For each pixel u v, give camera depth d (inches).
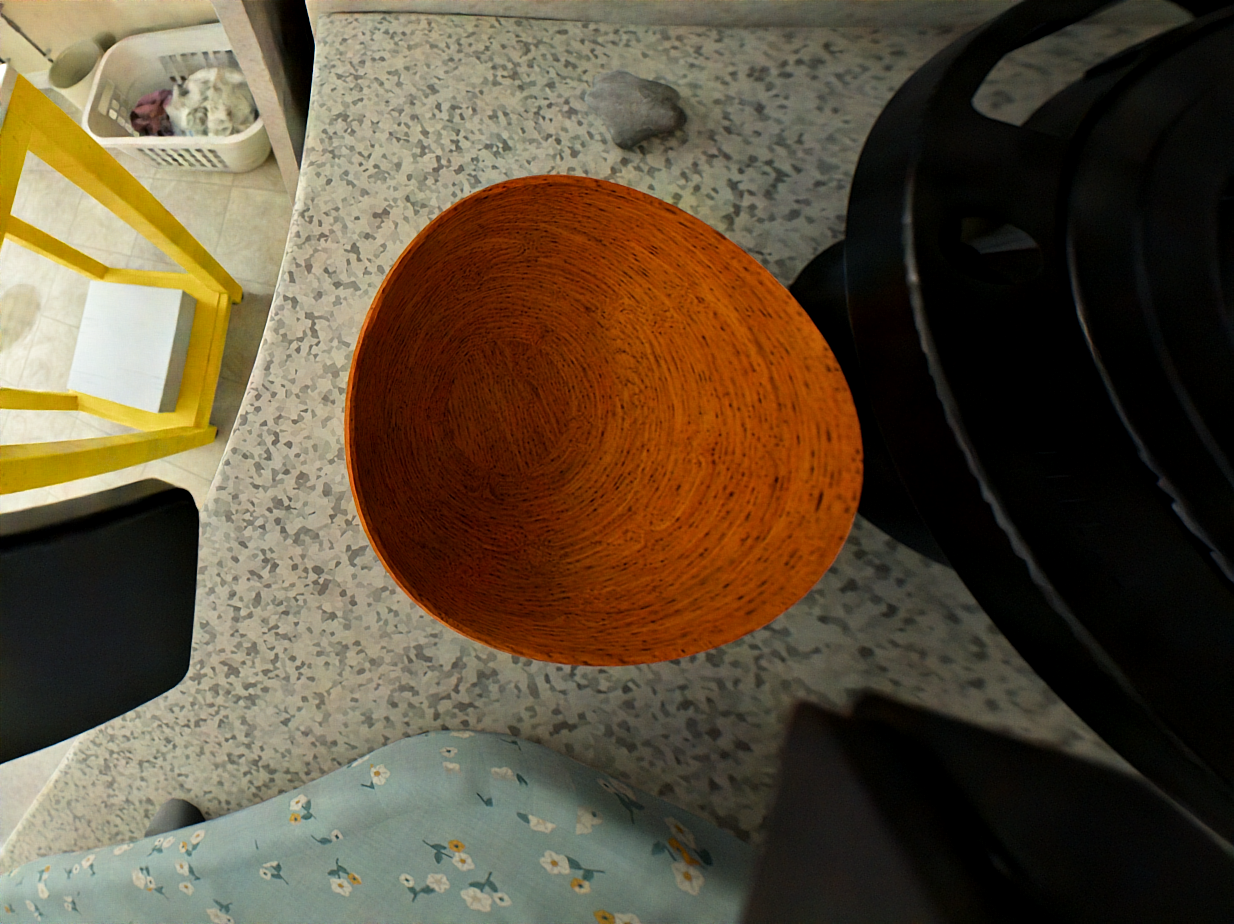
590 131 3.27
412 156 5.19
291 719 3.71
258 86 10.22
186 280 37.57
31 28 52.56
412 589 2.49
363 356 3.58
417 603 2.40
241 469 5.72
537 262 3.16
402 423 3.97
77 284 52.35
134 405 33.12
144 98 46.63
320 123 6.32
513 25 4.16
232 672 4.54
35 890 2.93
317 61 6.59
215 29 37.62
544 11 3.74
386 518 3.24
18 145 14.52
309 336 5.68
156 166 48.56
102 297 38.00
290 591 4.60
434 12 5.22
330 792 2.16
